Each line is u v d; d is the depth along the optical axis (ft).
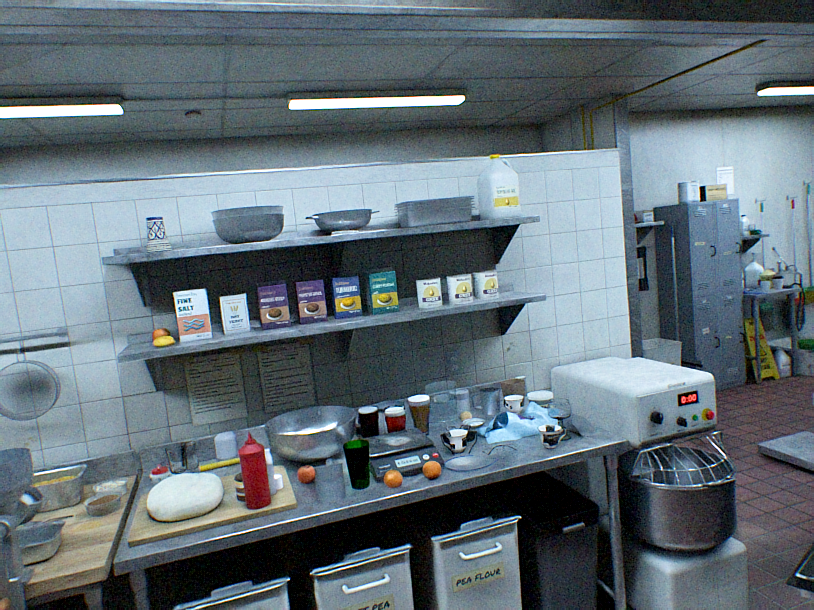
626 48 11.598
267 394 8.158
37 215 7.163
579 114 16.983
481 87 13.465
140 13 2.279
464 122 17.352
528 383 9.469
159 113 12.806
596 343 9.822
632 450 8.593
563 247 9.495
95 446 7.545
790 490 11.526
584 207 9.565
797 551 9.483
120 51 8.995
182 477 6.469
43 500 5.542
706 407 7.814
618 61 12.416
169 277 7.679
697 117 19.237
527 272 9.322
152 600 7.895
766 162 20.283
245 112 13.507
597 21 2.907
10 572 5.087
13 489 5.017
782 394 17.400
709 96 17.301
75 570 5.318
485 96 14.382
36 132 13.334
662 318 19.178
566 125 17.646
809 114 20.743
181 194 7.654
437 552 6.558
